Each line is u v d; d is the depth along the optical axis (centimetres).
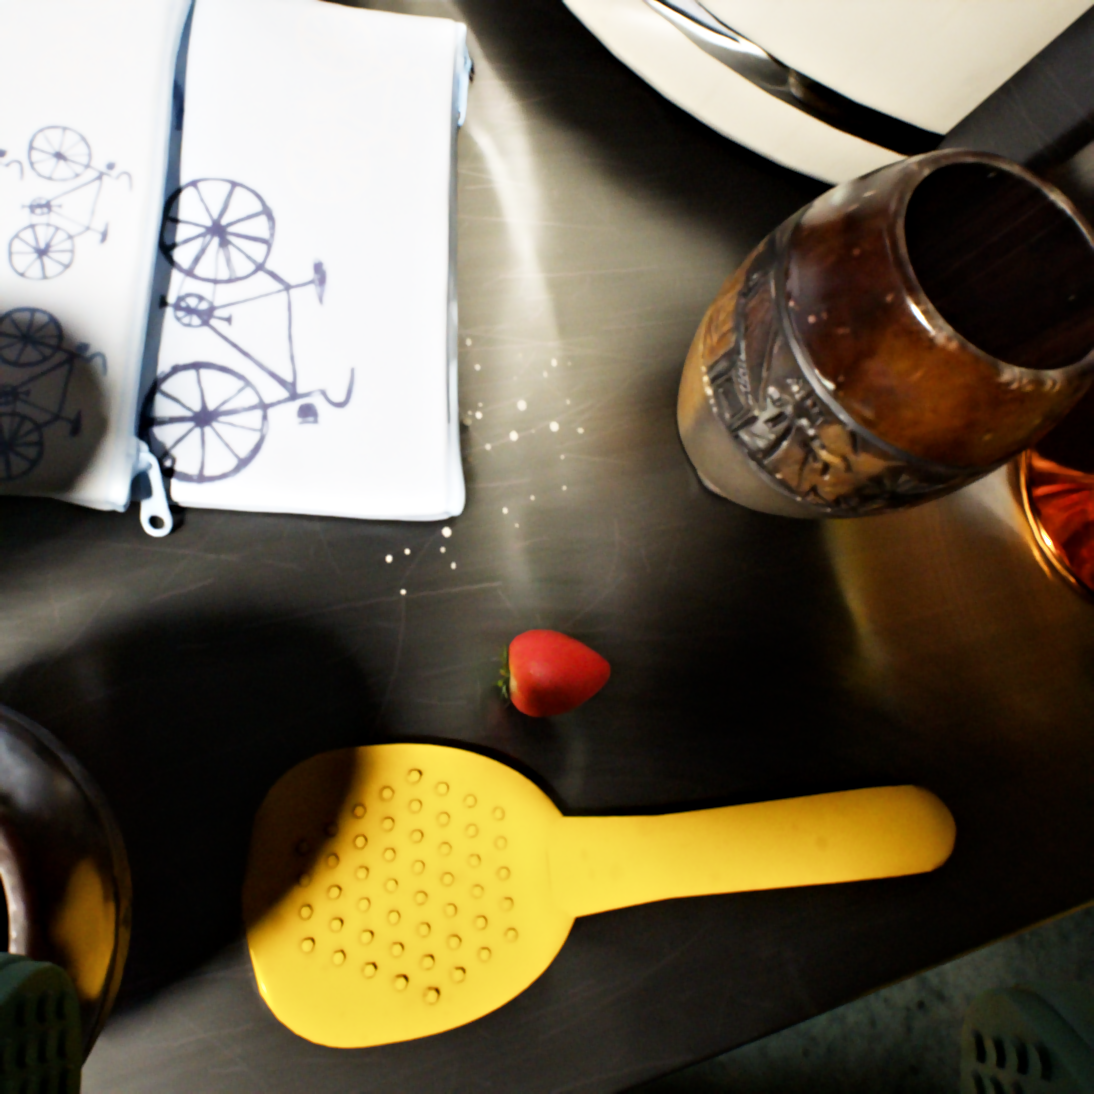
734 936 28.5
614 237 35.5
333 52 33.7
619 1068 26.6
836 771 31.0
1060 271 26.2
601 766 29.2
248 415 29.1
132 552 27.8
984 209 26.8
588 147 36.5
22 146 29.5
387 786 26.8
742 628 31.8
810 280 25.2
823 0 28.4
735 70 31.4
